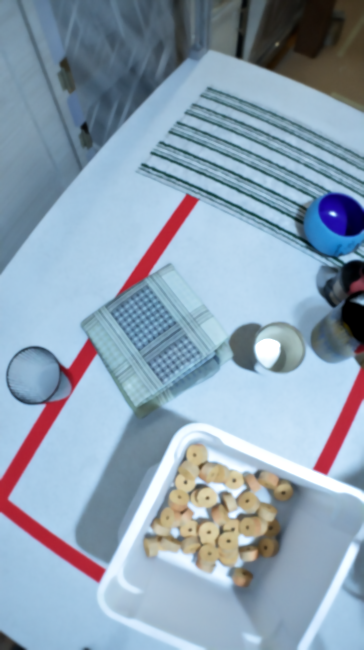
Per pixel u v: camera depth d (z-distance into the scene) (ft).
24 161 2.430
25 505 1.668
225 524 1.578
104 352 1.813
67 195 2.137
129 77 2.723
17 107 2.088
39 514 1.655
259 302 1.916
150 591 1.222
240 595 1.471
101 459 1.726
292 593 1.189
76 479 1.701
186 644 0.973
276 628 1.142
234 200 2.081
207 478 1.560
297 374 1.809
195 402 1.789
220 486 1.668
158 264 1.990
